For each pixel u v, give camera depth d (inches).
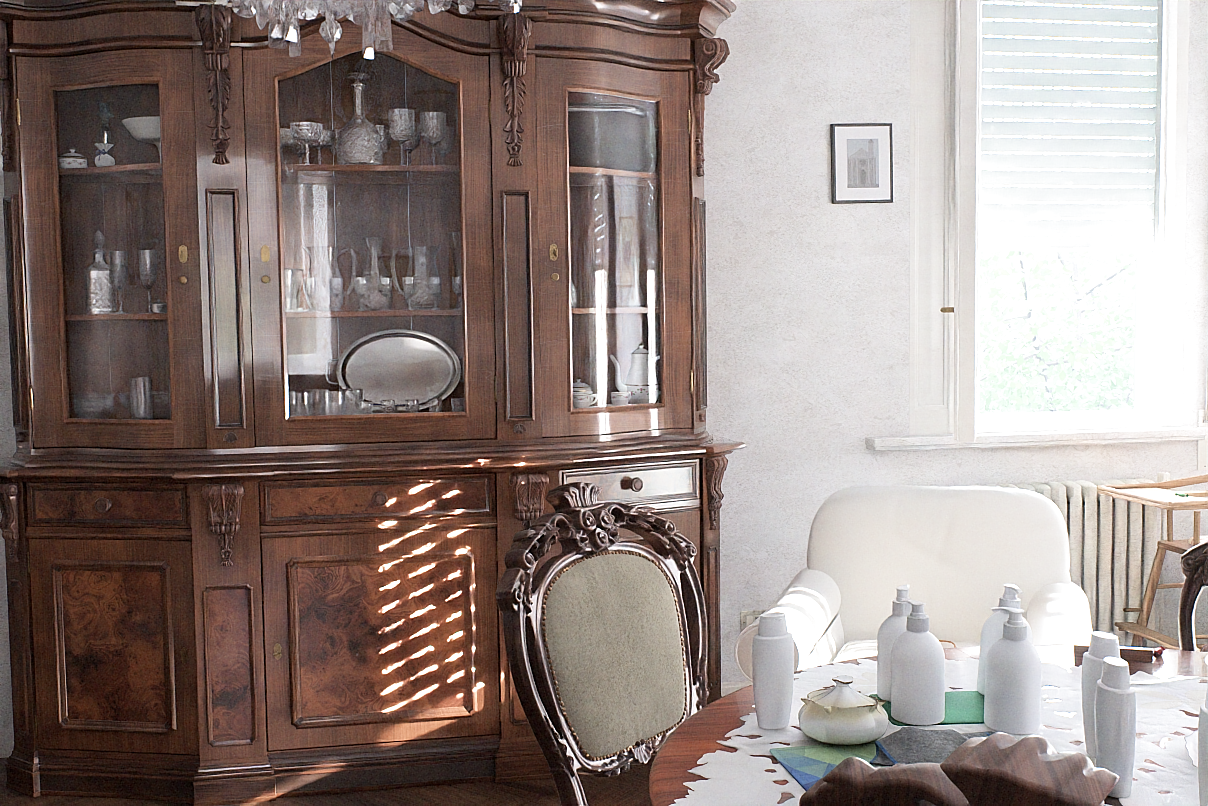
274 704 143.81
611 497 152.14
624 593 93.03
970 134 144.41
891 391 177.00
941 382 178.75
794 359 174.09
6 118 143.62
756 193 171.57
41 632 144.93
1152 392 191.14
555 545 147.77
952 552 146.51
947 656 87.49
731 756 68.14
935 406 178.60
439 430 147.49
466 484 146.19
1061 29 185.01
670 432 158.78
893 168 174.92
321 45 142.26
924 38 174.91
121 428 143.06
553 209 148.31
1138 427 184.38
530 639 85.82
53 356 145.10
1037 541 143.68
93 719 144.64
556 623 87.10
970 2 143.42
